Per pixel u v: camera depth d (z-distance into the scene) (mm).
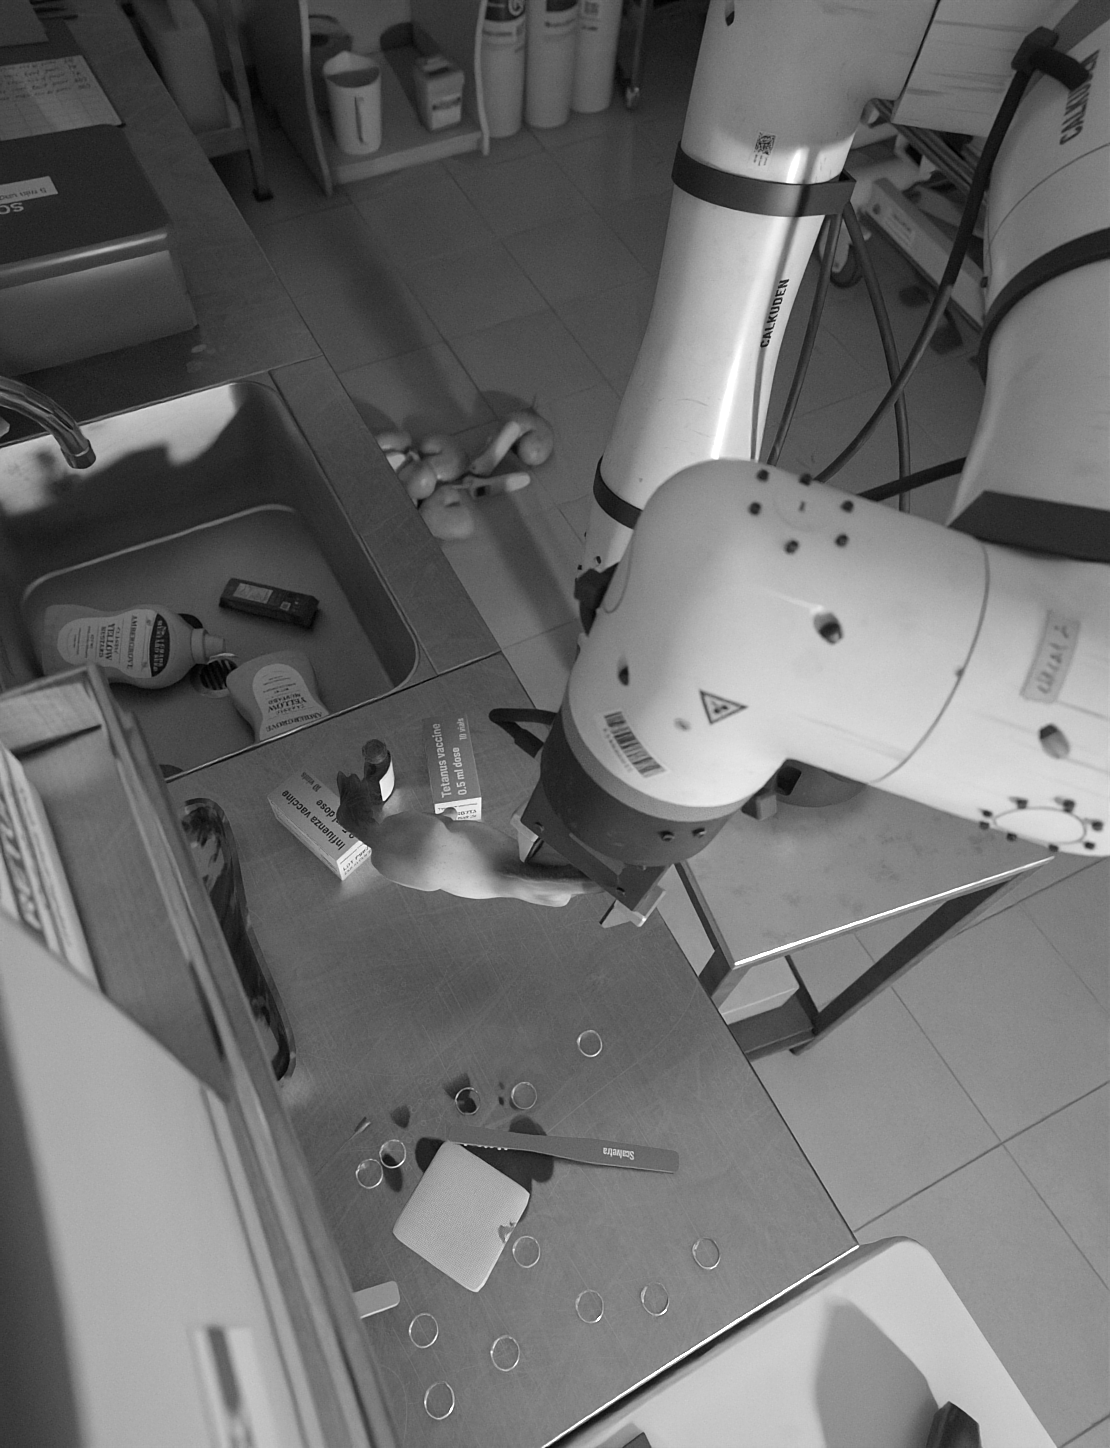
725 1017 1467
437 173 2833
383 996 806
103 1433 152
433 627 989
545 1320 700
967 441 2378
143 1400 171
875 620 354
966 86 569
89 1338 157
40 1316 131
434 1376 683
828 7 564
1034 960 1755
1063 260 455
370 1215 728
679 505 363
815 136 606
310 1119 759
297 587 1253
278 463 1249
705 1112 770
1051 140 491
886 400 626
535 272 2640
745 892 927
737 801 446
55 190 1100
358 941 827
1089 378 422
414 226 2716
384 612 1060
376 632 1153
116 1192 197
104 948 392
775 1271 719
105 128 1157
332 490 1073
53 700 414
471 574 2141
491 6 2656
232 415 1182
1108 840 381
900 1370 721
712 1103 773
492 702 947
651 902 577
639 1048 792
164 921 398
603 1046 791
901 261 2700
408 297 2575
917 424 2405
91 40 1461
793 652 357
